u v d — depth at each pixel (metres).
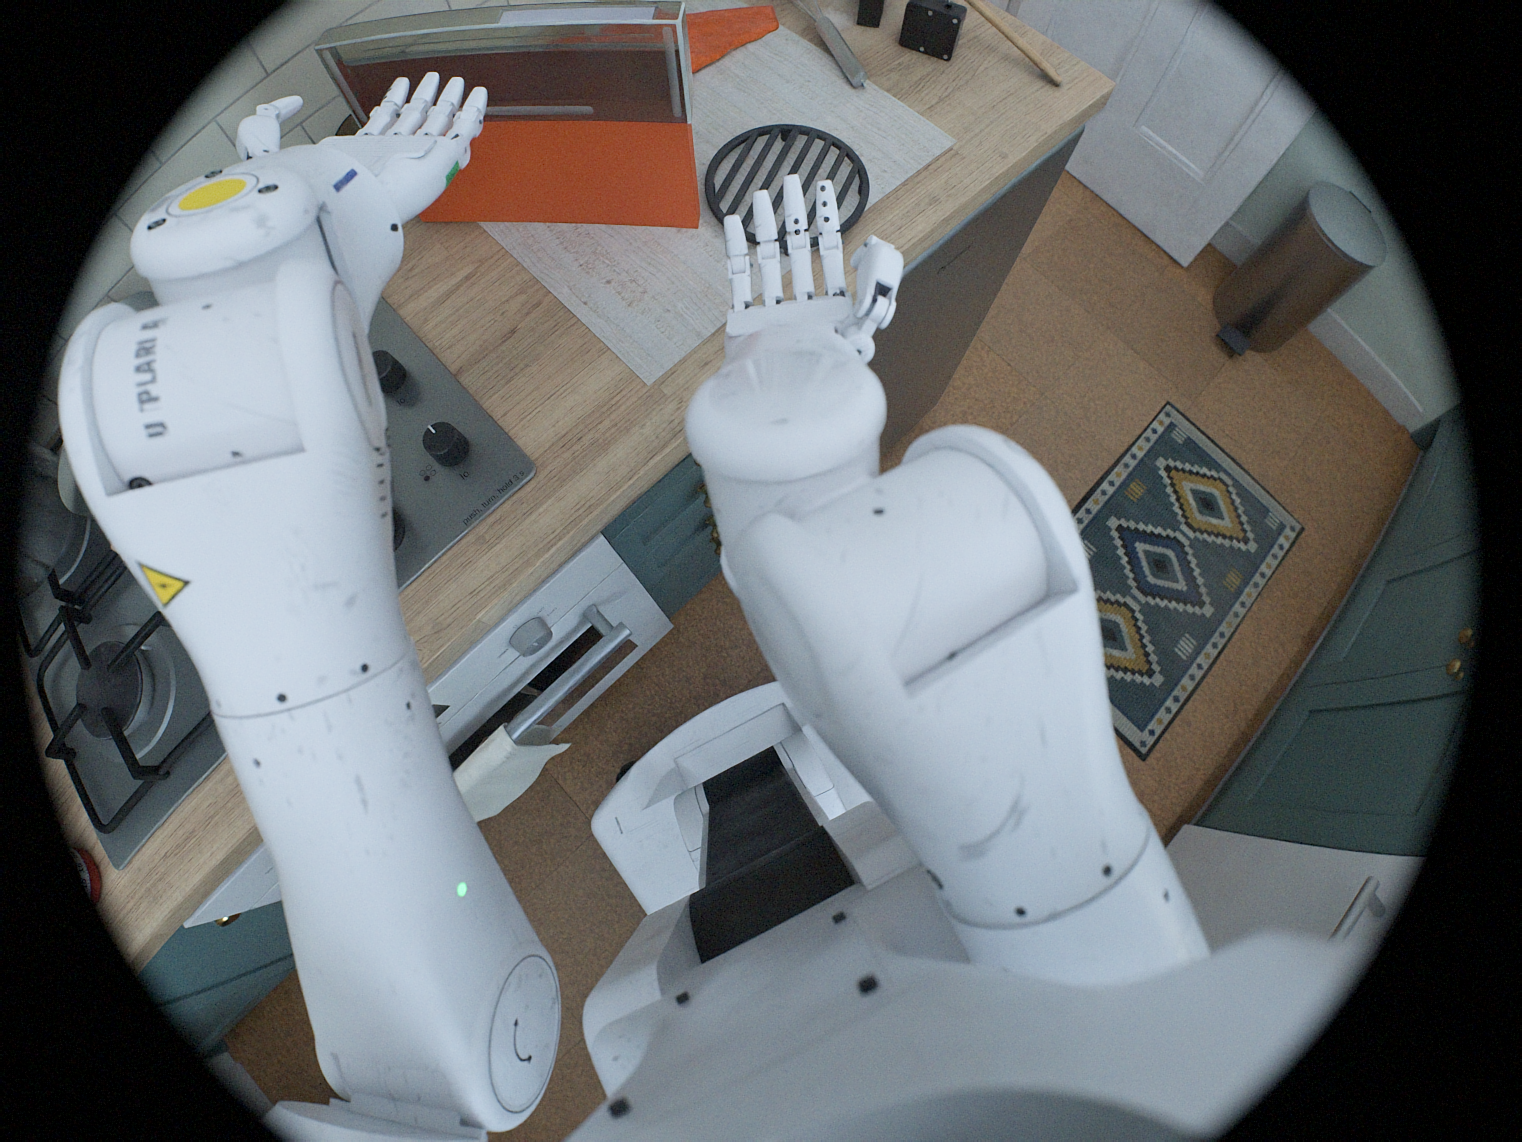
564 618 0.734
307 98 0.620
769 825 0.585
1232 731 1.405
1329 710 1.146
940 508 0.195
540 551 0.587
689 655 1.461
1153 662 1.441
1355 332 1.563
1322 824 0.933
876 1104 0.100
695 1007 0.234
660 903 0.989
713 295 0.651
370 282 0.290
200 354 0.180
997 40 0.752
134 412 0.174
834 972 0.192
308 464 0.194
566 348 0.639
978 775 0.180
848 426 0.217
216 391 0.183
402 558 0.580
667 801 1.027
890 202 0.681
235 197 0.209
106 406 0.170
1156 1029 0.078
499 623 0.620
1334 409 1.610
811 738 1.049
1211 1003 0.076
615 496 0.600
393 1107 0.246
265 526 0.194
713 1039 0.183
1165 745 1.401
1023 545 0.195
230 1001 0.977
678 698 1.438
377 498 0.226
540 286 0.657
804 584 0.178
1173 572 1.493
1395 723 0.947
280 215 0.212
